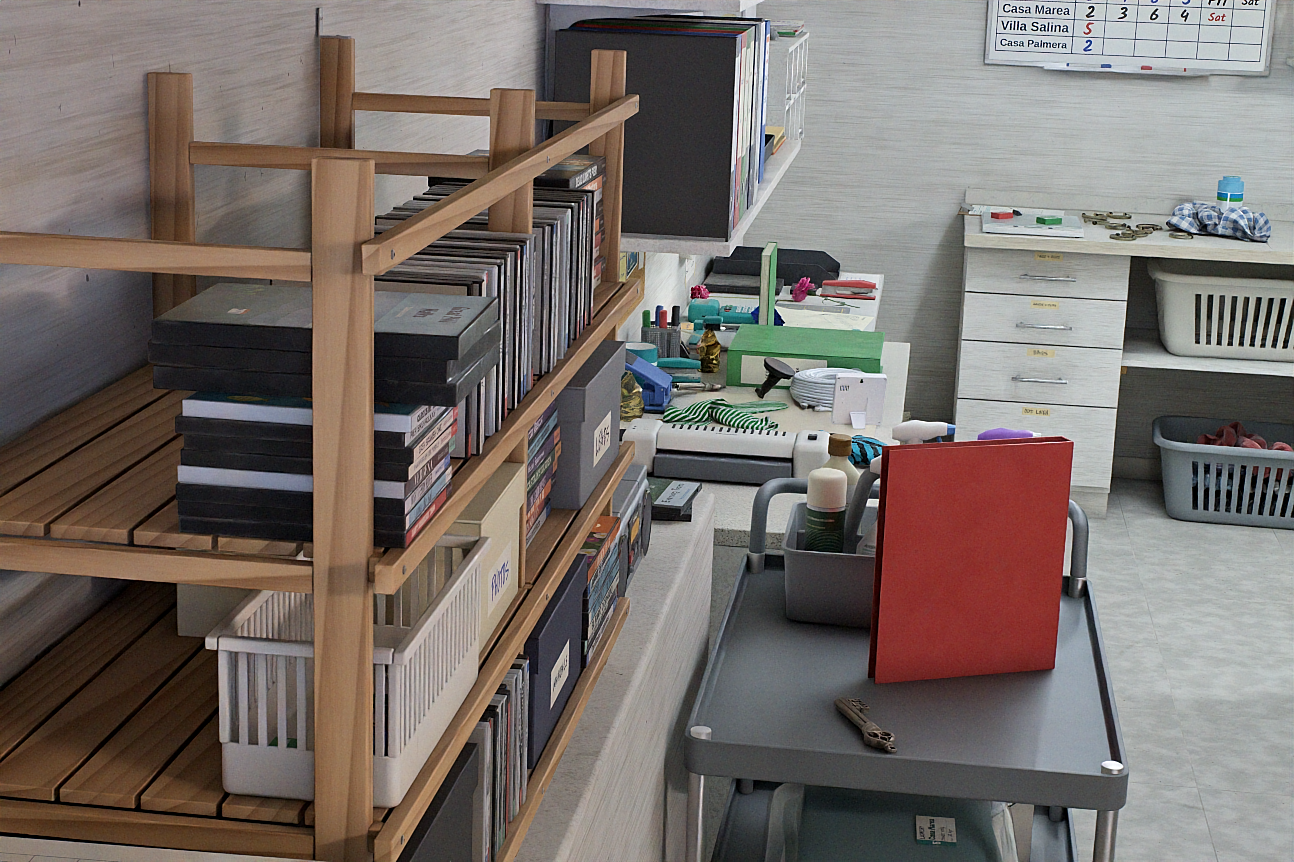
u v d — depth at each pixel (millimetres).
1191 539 6455
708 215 3342
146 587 1725
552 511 1977
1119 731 2562
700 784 2511
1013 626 2800
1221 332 6574
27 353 1520
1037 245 6312
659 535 2751
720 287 5785
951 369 7129
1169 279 6475
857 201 7040
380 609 1546
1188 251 6254
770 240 7112
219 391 1290
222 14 1879
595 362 2057
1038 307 6437
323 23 2184
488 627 1628
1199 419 6872
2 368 1480
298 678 1310
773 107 5345
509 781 1714
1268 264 6779
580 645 2045
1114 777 2429
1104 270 6383
